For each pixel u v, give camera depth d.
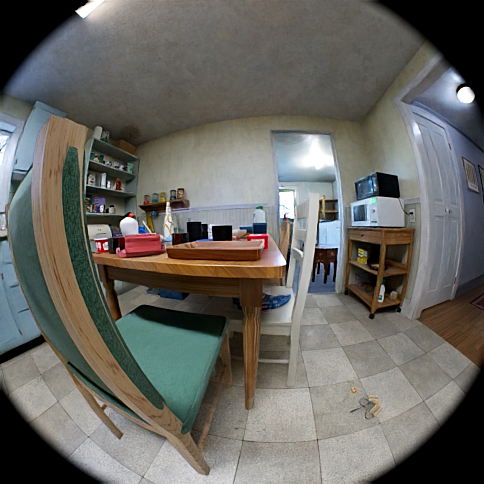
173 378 0.254
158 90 0.997
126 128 1.467
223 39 0.542
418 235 0.769
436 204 0.652
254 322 0.395
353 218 1.399
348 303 1.321
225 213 1.792
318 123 1.467
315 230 0.493
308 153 2.569
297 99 1.215
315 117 1.464
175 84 0.972
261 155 1.653
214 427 0.350
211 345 0.399
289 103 1.303
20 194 0.057
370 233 1.076
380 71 0.476
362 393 0.373
